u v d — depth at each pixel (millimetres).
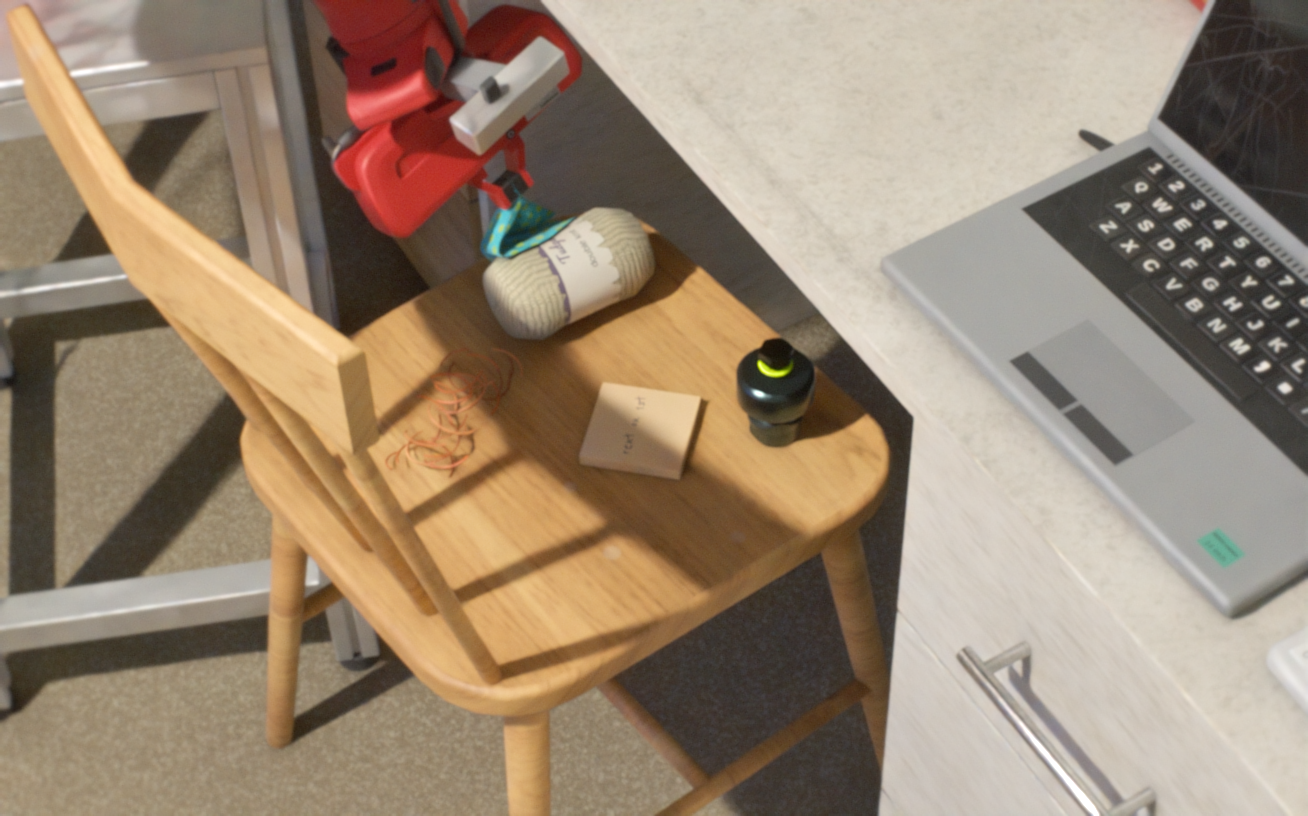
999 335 1424
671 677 2177
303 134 2256
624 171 2193
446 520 1720
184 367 2450
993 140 1573
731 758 2115
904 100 1602
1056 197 1506
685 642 2204
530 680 1622
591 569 1689
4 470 2353
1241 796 1283
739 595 1695
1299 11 1442
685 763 1890
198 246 1308
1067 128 1581
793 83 1614
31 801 2081
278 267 1802
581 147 2142
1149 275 1457
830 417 1786
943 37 1648
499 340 1844
